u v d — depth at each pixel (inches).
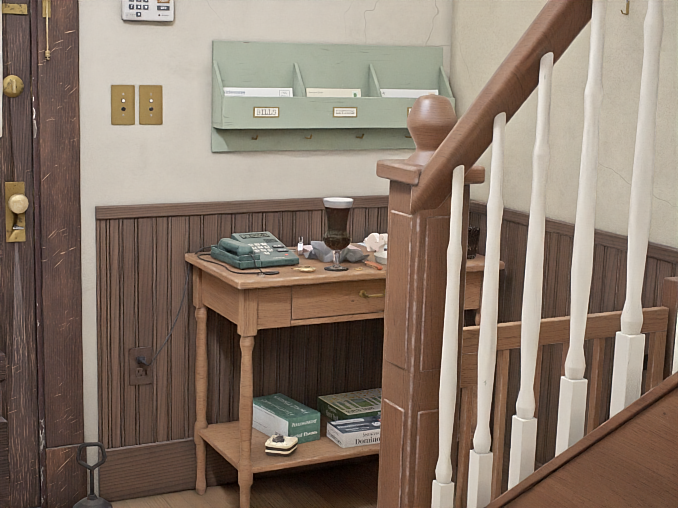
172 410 134.85
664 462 59.81
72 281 126.09
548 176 127.63
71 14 120.83
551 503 69.00
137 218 128.83
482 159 139.30
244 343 119.38
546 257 128.18
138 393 132.64
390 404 86.59
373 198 142.11
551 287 127.59
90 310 128.46
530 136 130.22
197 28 128.39
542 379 130.08
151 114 127.48
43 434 128.46
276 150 135.10
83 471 130.35
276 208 136.17
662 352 104.15
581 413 67.57
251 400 120.86
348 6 136.60
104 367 129.98
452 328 79.23
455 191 77.61
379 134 141.15
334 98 133.69
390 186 84.94
